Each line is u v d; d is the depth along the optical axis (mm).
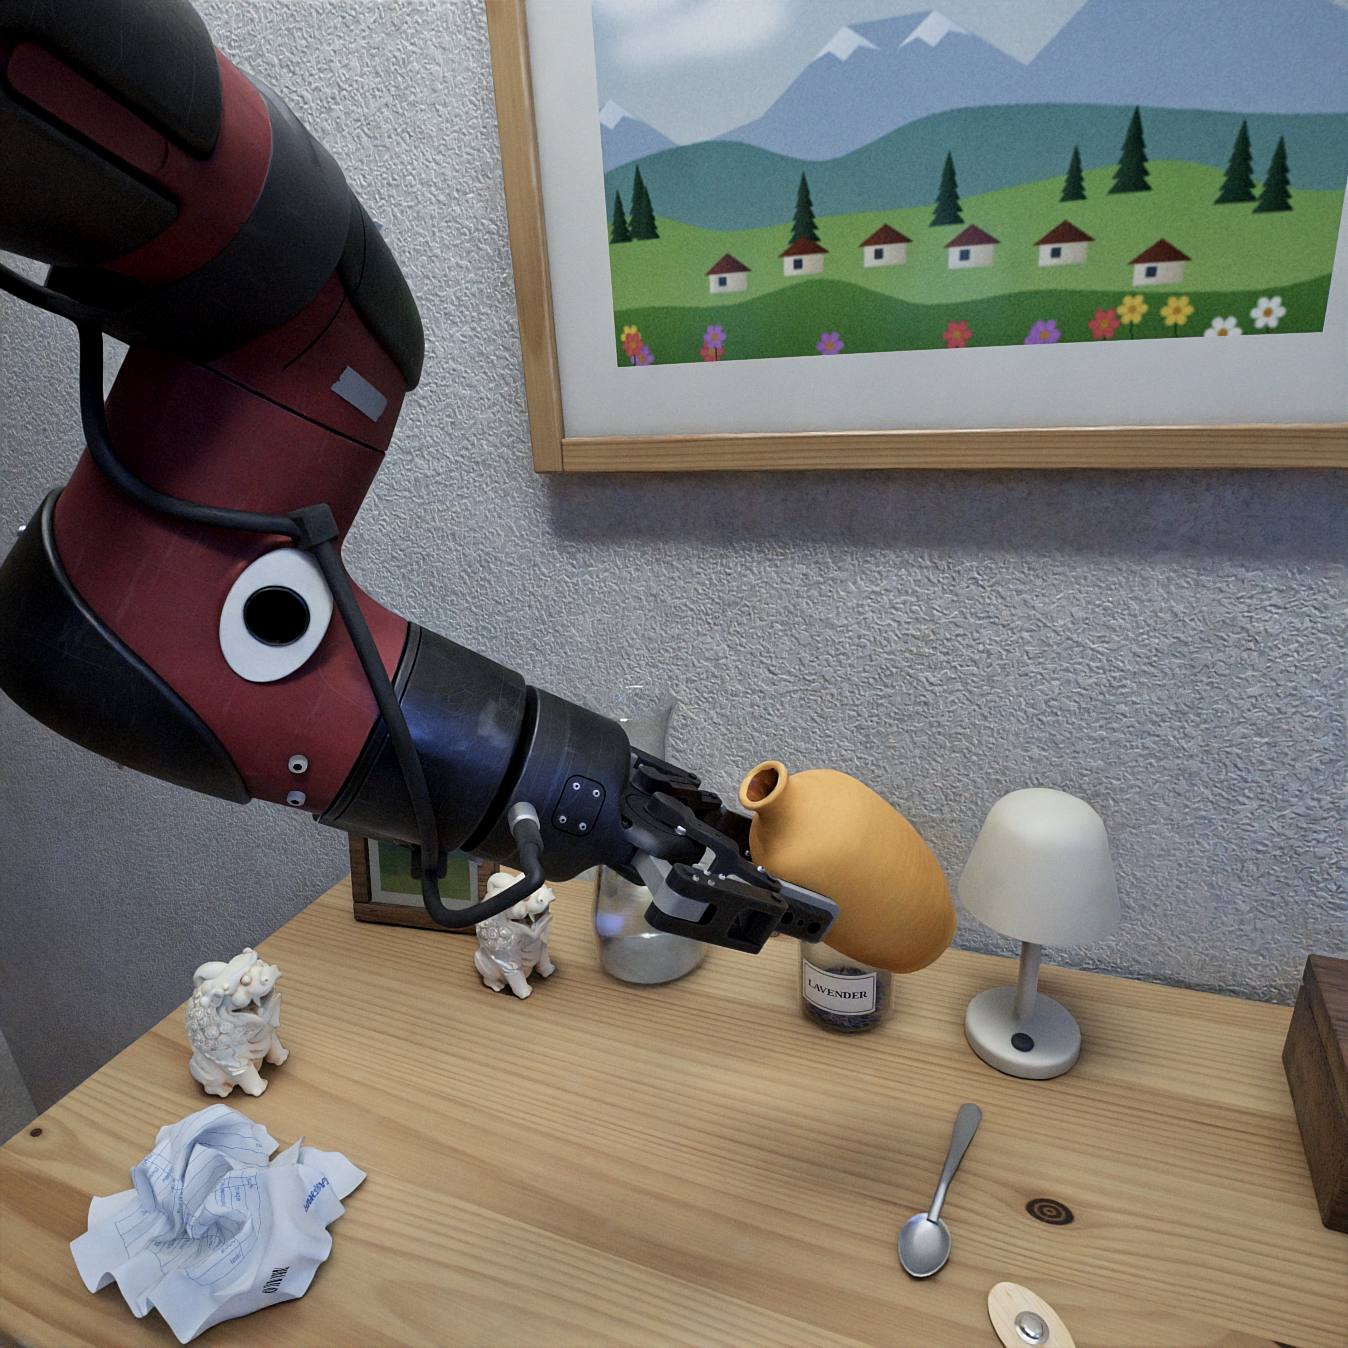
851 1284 458
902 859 402
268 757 286
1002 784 668
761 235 584
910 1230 483
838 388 600
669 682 750
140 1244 497
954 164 527
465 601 803
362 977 725
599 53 581
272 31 680
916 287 559
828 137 548
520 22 586
